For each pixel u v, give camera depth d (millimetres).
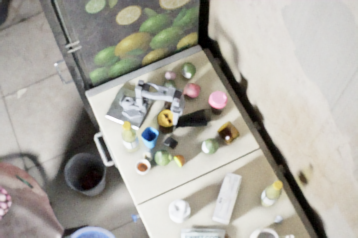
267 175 1957
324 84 1391
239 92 2236
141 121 2058
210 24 2214
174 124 1955
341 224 1683
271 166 2040
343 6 1118
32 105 3084
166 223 1877
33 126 3017
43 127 3013
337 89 1328
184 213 1822
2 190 2678
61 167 2893
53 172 2879
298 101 1635
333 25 1203
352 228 1598
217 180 1952
